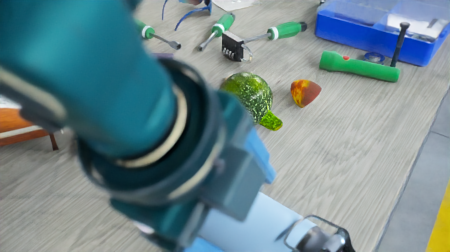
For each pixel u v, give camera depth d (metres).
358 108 0.748
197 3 1.123
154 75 0.160
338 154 0.647
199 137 0.175
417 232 1.535
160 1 1.148
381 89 0.801
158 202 0.195
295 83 0.749
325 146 0.662
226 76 0.831
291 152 0.649
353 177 0.606
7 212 0.544
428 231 1.540
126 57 0.141
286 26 0.957
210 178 0.197
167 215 0.202
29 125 0.604
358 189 0.587
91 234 0.518
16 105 0.132
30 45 0.111
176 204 0.199
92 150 0.197
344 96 0.779
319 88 0.744
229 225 0.444
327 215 0.548
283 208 0.451
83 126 0.144
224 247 0.454
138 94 0.154
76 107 0.126
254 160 0.210
